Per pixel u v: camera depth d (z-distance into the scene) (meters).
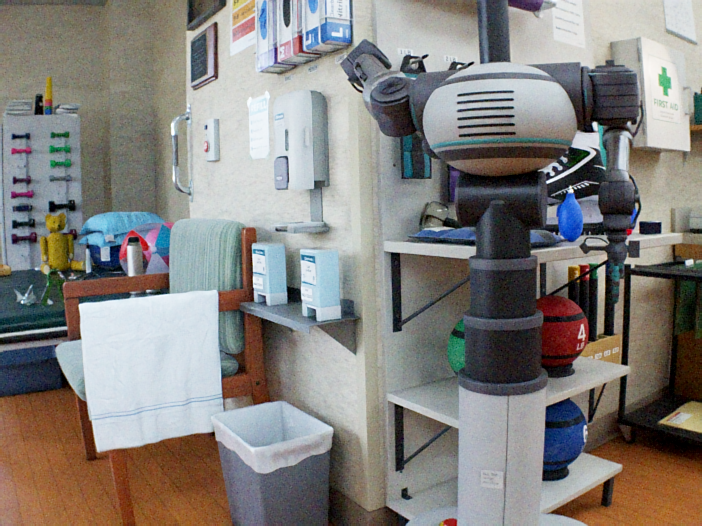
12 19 4.851
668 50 2.034
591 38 1.933
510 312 0.967
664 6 2.265
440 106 0.926
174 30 4.780
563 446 1.549
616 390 2.161
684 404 2.163
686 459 1.893
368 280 1.487
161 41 5.097
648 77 1.947
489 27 0.939
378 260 1.505
